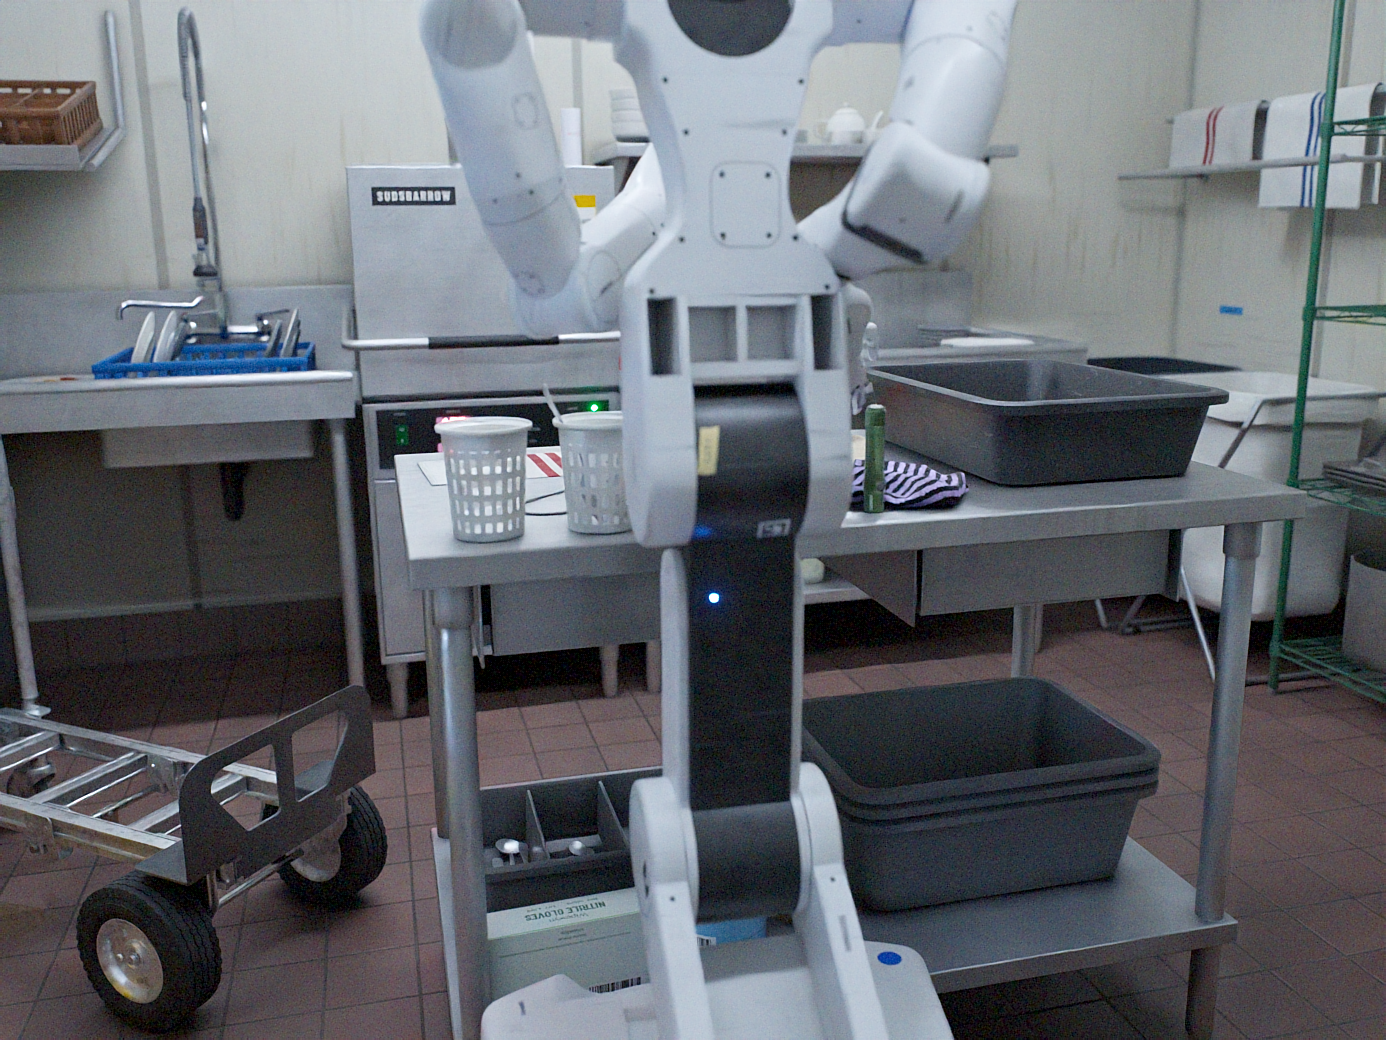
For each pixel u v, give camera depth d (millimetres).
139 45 3405
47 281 3474
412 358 3068
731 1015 1260
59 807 2193
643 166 1402
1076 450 1725
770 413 1155
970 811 1835
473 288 3068
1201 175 4174
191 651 3788
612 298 1235
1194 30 4172
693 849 1239
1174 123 4066
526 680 3567
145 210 3497
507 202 1137
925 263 1078
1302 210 3759
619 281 1248
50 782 2938
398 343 2982
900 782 2191
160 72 3433
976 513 1576
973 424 1763
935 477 1641
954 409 1812
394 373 3065
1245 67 3957
